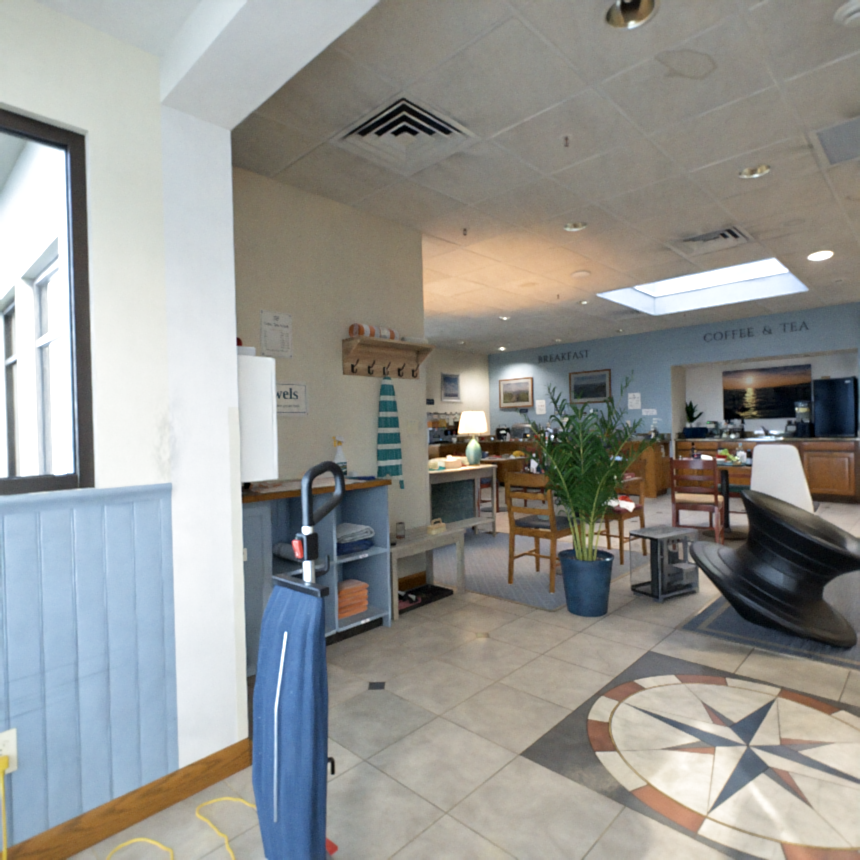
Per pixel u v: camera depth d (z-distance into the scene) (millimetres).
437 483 5194
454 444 9698
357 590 3222
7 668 1457
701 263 5236
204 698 1837
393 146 2925
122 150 1681
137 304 1705
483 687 2476
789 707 2236
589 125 2761
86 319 1633
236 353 2131
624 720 2171
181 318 1803
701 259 5105
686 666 2634
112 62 1664
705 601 3573
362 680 2577
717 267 5370
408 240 4089
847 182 3516
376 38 2107
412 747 2025
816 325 7510
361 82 2373
